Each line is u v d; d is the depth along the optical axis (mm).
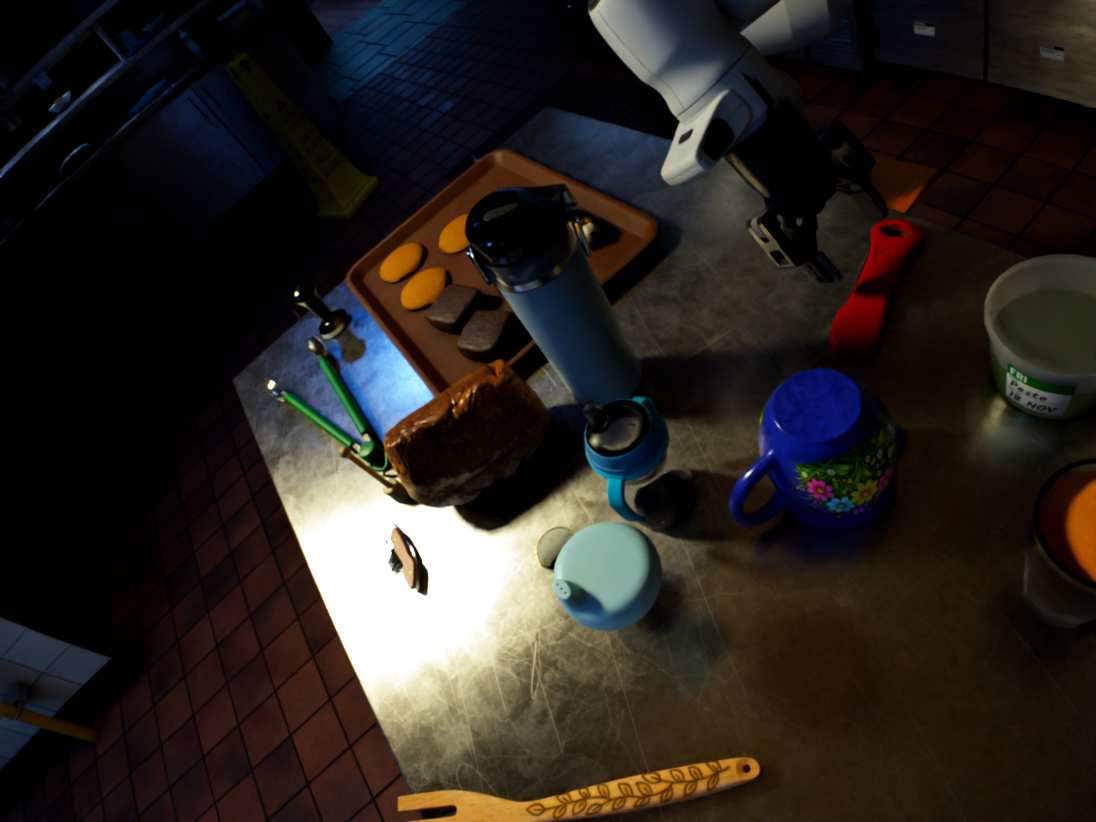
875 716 405
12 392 3606
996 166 1703
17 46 4472
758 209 733
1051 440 450
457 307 823
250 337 3050
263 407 953
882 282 583
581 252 520
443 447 612
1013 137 1733
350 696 1643
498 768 496
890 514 478
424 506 694
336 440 828
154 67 3812
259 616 1954
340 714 1623
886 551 464
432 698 557
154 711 1917
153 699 1953
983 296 543
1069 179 1568
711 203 774
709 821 412
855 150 564
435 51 4337
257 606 1983
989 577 420
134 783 1778
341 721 1610
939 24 1682
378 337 924
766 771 415
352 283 1008
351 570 687
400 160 3471
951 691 392
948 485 469
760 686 450
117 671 1983
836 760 400
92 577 2505
